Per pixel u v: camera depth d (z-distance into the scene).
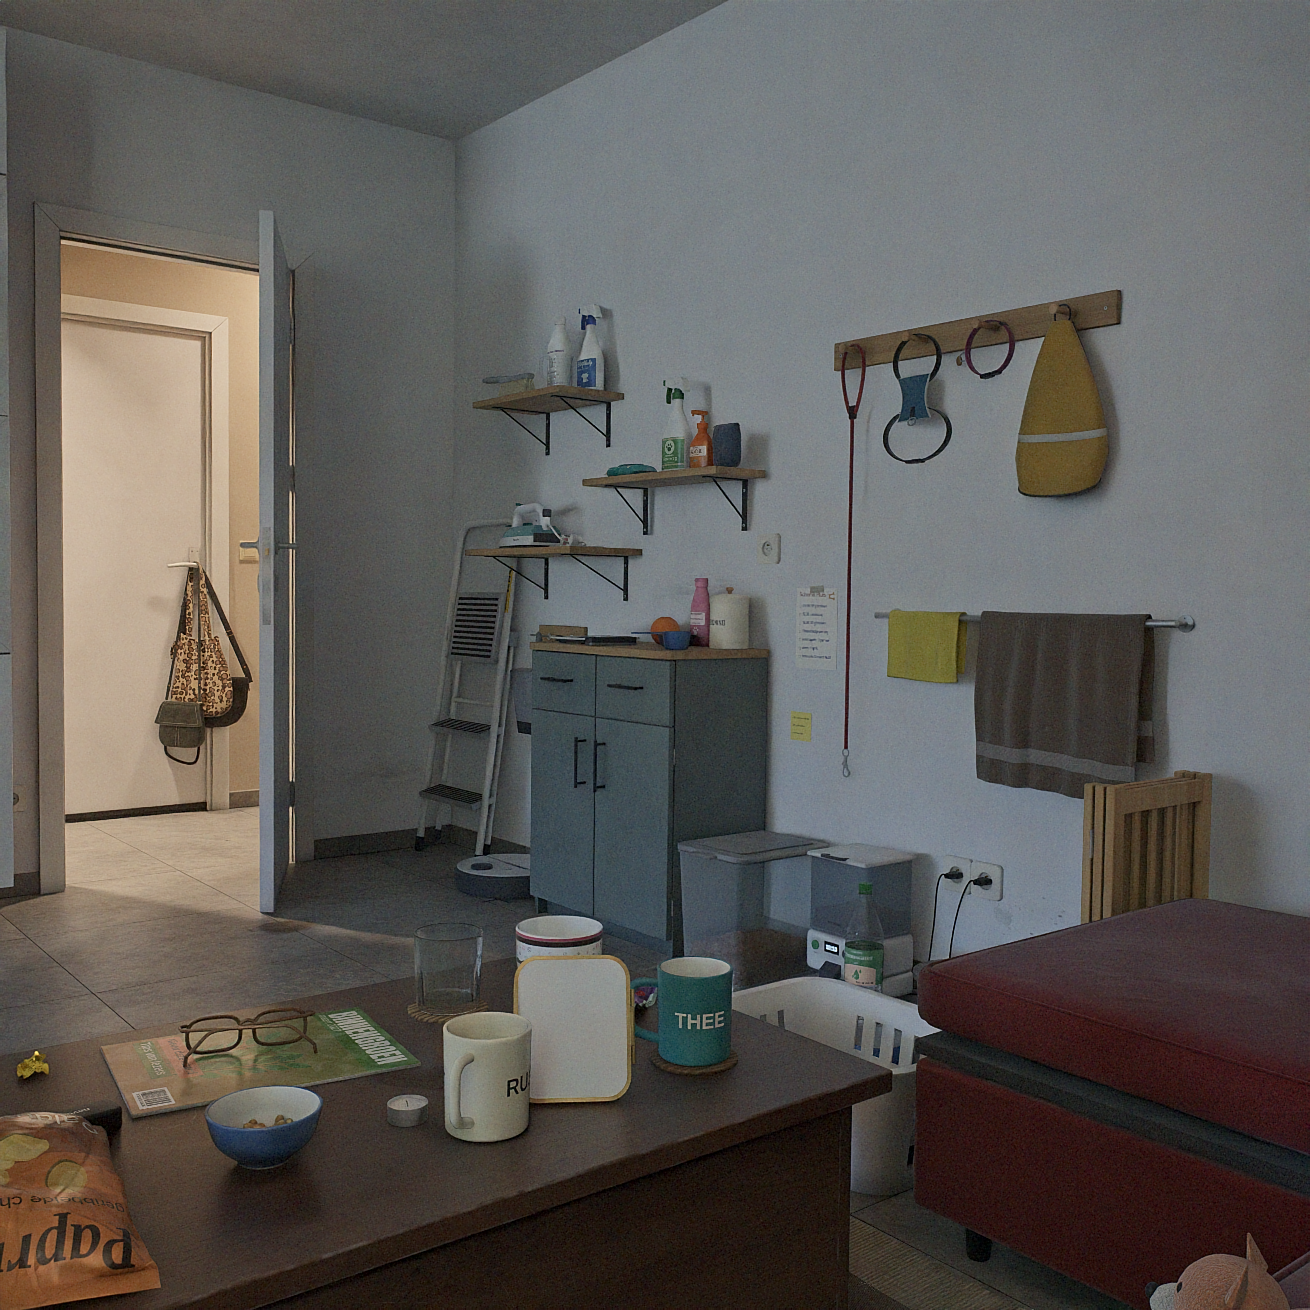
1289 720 2.452
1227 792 2.549
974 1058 1.816
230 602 5.572
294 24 3.821
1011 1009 1.753
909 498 3.158
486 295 4.653
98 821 5.262
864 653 3.281
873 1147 2.047
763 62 3.526
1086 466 2.698
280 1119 1.180
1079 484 2.712
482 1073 1.180
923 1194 1.873
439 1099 1.288
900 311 3.170
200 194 4.235
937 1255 1.887
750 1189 1.302
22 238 3.913
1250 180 2.492
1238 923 2.061
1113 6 2.710
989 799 2.991
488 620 4.548
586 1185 1.136
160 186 4.156
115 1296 0.924
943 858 3.081
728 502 3.669
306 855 4.546
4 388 3.518
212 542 5.498
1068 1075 1.756
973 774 3.025
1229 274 2.527
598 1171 1.143
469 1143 1.186
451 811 4.915
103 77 4.036
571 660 3.653
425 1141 1.189
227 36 3.911
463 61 4.073
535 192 4.397
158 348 5.357
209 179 4.251
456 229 4.808
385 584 4.706
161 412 5.375
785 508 3.492
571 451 4.261
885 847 3.238
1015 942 2.033
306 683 4.519
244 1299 0.946
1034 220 2.869
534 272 4.411
